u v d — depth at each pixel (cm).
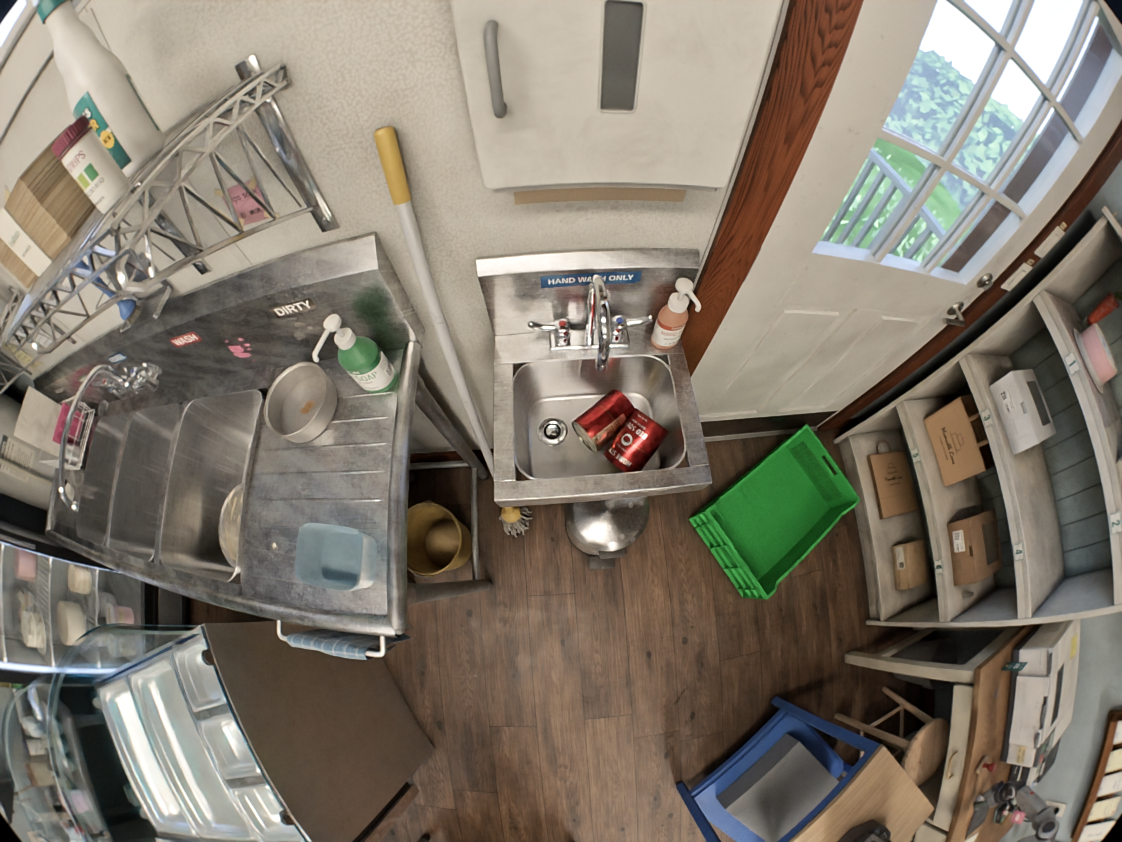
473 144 39.1
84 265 27.7
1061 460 50.9
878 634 116.2
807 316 77.5
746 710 110.4
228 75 20.2
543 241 56.0
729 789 84.5
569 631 127.2
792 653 118.2
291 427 65.0
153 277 17.7
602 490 62.0
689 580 133.3
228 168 23.8
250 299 50.8
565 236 55.3
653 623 127.4
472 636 126.3
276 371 70.9
